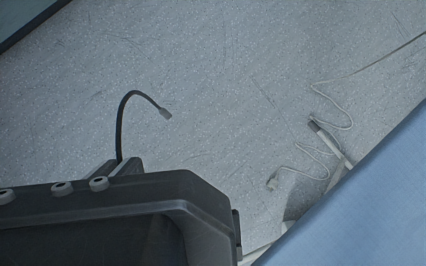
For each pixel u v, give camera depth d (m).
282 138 1.157
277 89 1.174
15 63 1.115
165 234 0.079
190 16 1.179
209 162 1.129
